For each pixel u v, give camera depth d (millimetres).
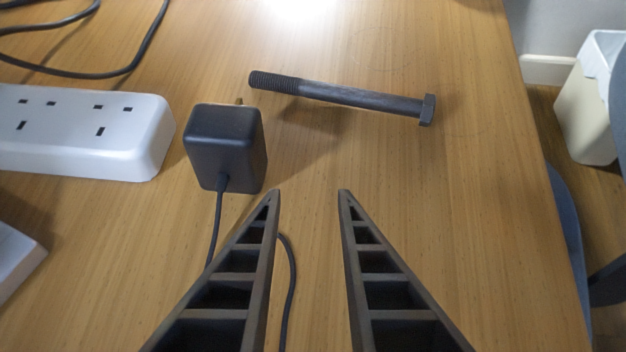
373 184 298
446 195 293
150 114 298
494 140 321
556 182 630
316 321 243
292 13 418
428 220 281
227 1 431
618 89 507
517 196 292
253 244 134
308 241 273
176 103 346
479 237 274
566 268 261
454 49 384
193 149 255
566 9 1222
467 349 94
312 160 311
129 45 390
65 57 381
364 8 422
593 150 1171
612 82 520
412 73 366
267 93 352
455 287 254
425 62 374
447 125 330
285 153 315
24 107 303
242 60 377
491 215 283
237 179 275
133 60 369
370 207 287
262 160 282
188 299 109
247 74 366
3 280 242
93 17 417
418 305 114
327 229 278
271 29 403
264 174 293
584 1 1196
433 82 359
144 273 260
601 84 1088
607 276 541
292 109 341
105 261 265
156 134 294
